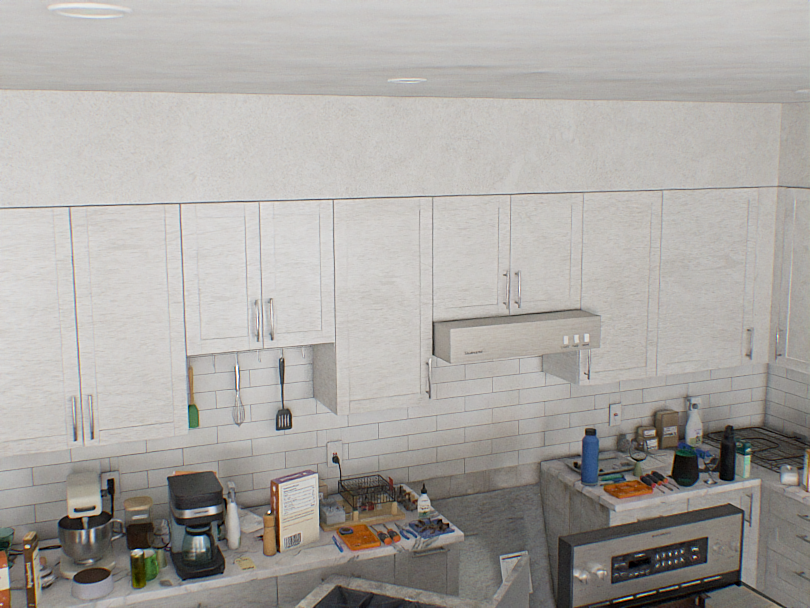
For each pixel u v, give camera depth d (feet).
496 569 15.108
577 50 6.803
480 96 12.787
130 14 4.750
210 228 11.858
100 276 11.408
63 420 11.469
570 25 5.408
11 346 11.115
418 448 14.669
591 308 14.338
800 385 16.634
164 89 10.927
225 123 11.790
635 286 14.610
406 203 12.847
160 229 11.614
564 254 14.010
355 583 11.682
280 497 12.035
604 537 10.434
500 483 15.375
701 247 15.020
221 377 13.255
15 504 12.385
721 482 14.622
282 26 5.380
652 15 5.017
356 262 12.707
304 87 10.713
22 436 11.305
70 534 11.368
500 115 13.309
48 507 12.559
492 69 8.405
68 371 11.384
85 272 11.304
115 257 11.447
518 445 15.402
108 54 6.897
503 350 13.136
